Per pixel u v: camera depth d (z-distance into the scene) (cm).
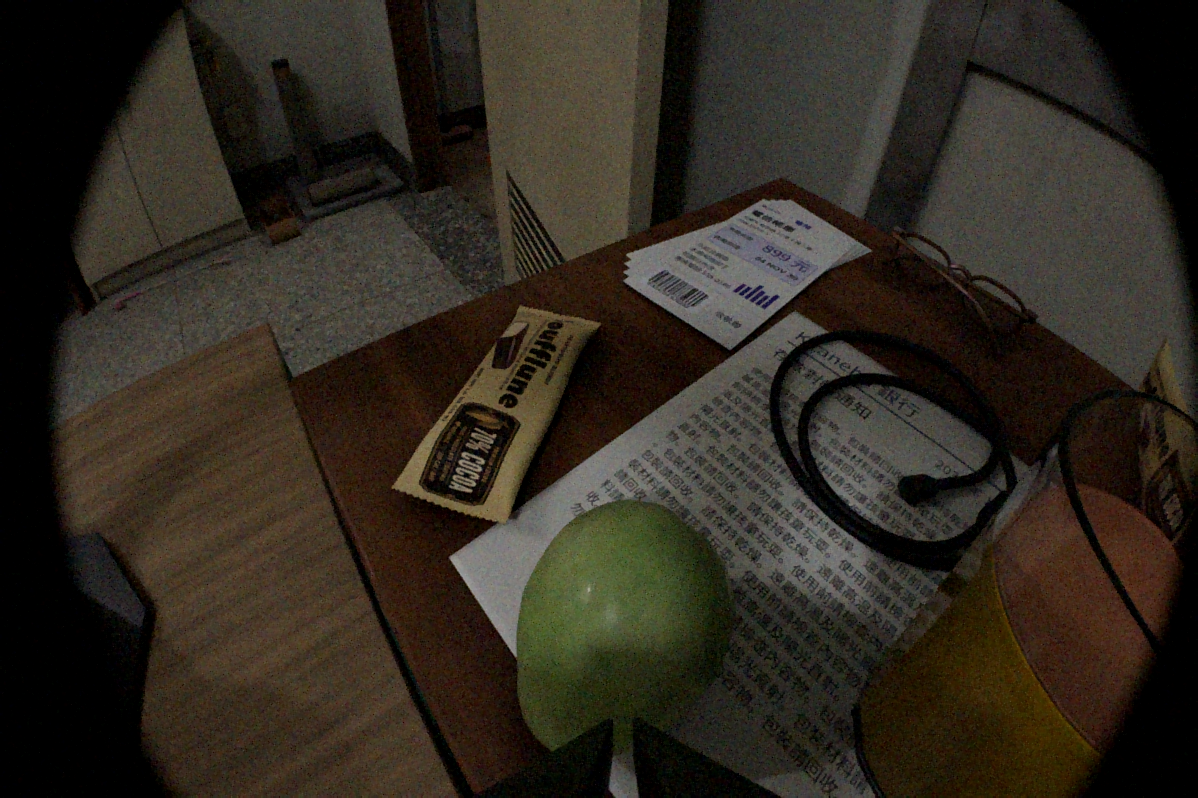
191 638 26.1
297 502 32.7
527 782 8.4
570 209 82.6
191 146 150.3
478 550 24.5
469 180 216.0
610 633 15.0
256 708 24.2
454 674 20.7
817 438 30.4
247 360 41.4
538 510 26.2
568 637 15.4
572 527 18.0
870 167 62.0
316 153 214.8
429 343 34.3
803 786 18.5
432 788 22.8
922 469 29.2
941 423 31.8
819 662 21.7
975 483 28.0
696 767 9.0
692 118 81.5
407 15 166.0
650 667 15.0
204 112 147.7
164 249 163.7
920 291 42.1
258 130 194.0
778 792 18.4
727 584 17.4
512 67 92.8
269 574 29.2
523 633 16.9
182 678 24.6
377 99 208.3
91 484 31.9
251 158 197.9
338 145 219.3
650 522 16.9
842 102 61.2
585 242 79.9
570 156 76.4
